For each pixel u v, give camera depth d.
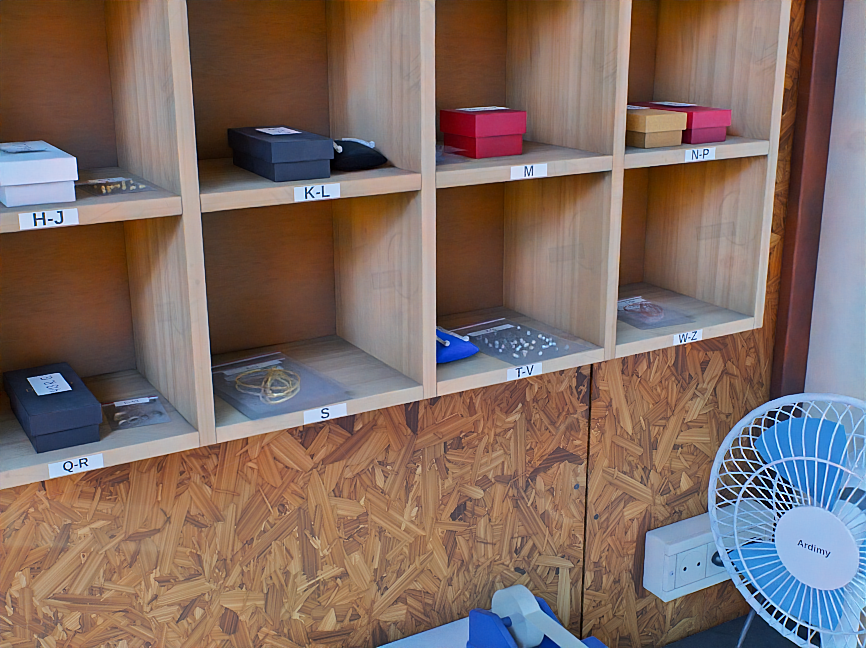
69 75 0.774
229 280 0.876
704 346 1.193
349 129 0.856
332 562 1.006
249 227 0.874
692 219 1.035
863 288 1.177
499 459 1.080
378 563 1.034
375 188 0.750
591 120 0.869
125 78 0.753
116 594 0.901
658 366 1.163
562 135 0.905
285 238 0.892
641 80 1.044
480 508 1.083
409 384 0.815
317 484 0.976
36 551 0.856
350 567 1.018
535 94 0.929
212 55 0.823
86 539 0.875
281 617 0.992
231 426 0.739
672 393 1.185
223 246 0.866
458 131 0.845
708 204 1.014
